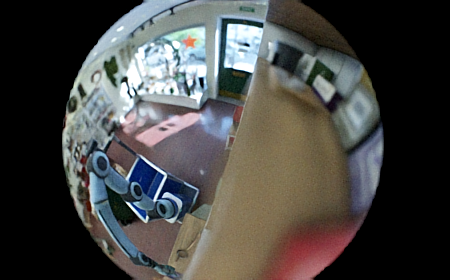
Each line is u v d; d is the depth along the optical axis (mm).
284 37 217
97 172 121
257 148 75
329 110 152
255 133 83
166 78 1730
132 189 298
